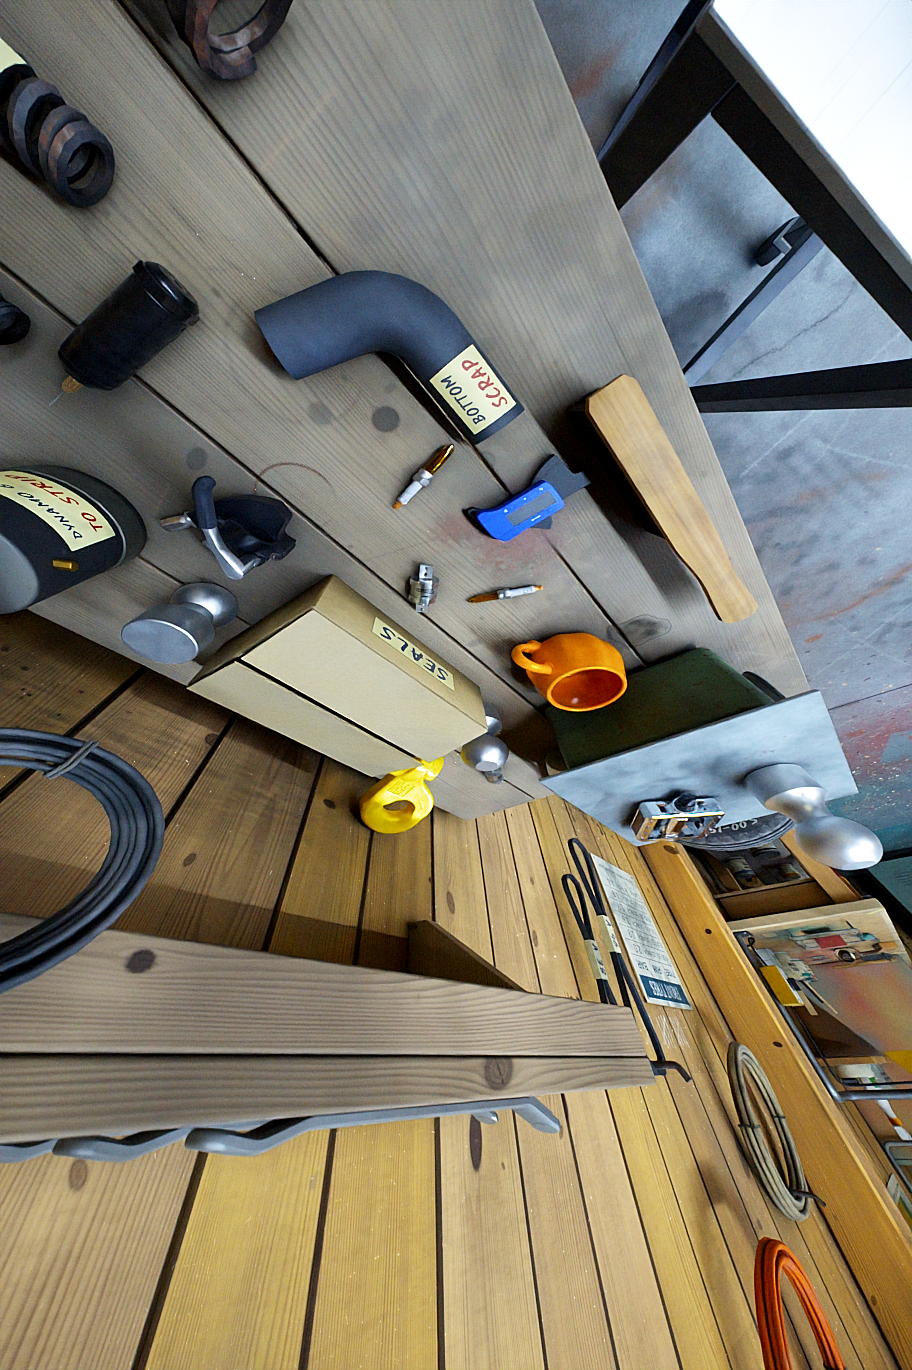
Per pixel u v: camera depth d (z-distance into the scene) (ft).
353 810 2.191
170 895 1.339
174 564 1.384
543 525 1.284
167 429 1.102
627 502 1.284
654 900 5.048
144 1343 0.833
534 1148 1.743
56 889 1.144
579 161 0.802
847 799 8.297
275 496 1.238
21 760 0.603
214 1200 1.009
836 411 3.352
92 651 1.657
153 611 1.161
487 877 2.725
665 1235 1.969
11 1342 0.736
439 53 0.713
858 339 3.023
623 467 1.036
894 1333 2.787
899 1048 6.212
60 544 0.968
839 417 3.384
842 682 5.741
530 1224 1.535
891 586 4.607
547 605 1.555
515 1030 1.106
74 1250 0.835
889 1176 5.151
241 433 1.114
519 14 0.689
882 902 11.036
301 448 1.145
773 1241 2.210
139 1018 0.591
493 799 2.619
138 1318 0.840
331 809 2.080
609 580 1.485
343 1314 1.050
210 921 1.377
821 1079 4.254
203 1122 0.576
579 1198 1.754
